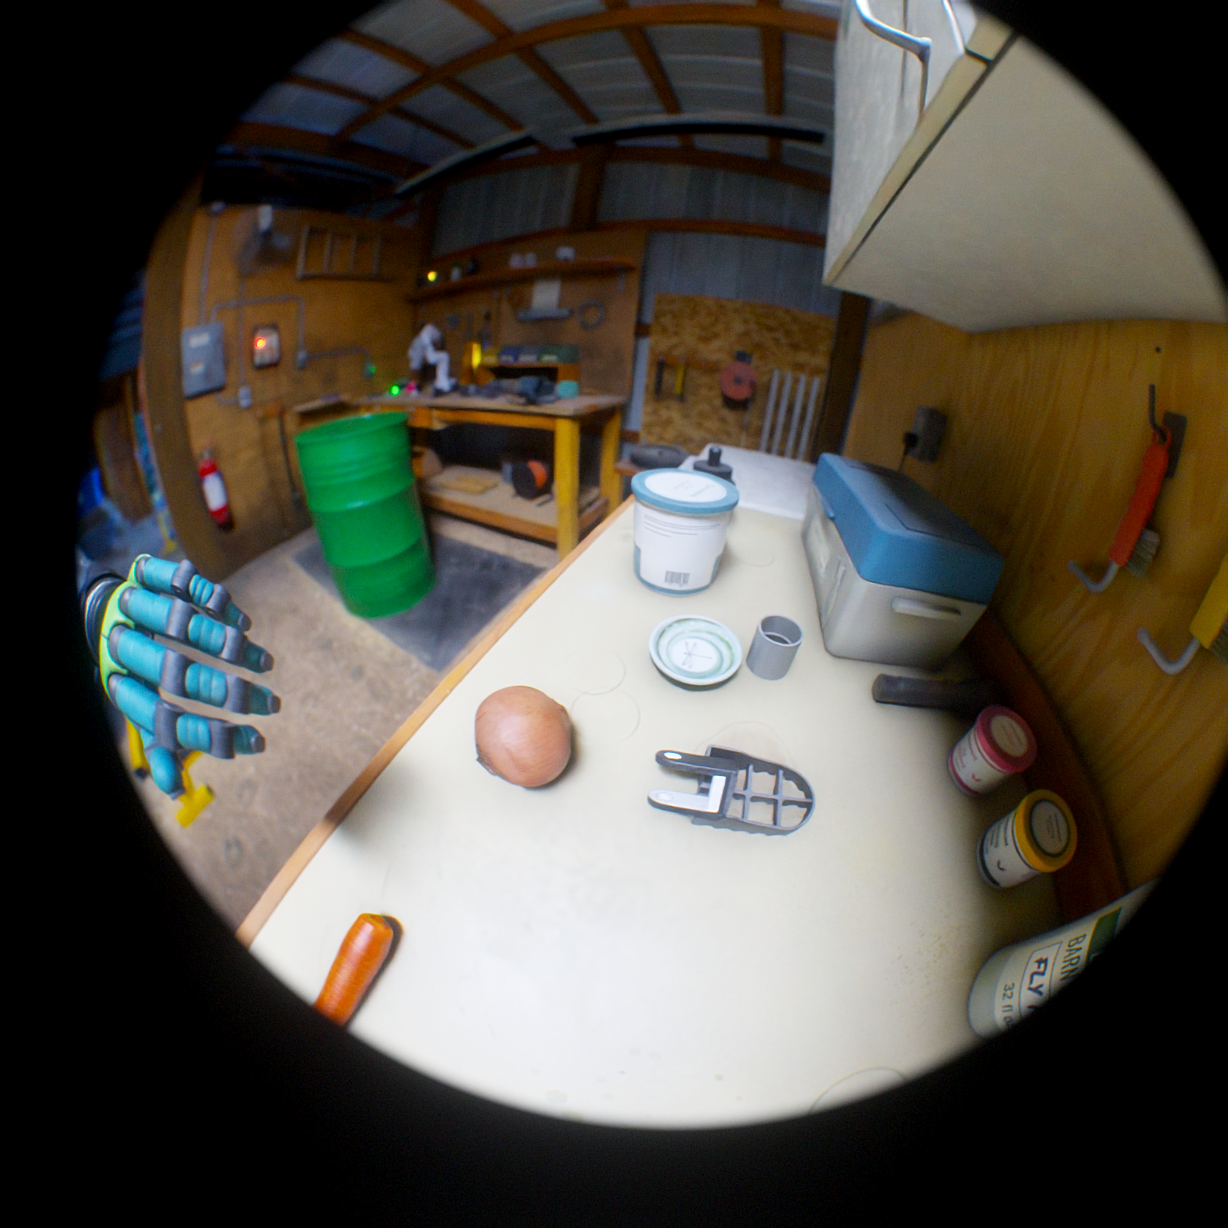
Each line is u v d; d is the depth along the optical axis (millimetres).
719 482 466
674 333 2004
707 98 906
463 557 1843
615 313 1905
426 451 2171
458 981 55
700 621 375
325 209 1893
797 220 1549
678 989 81
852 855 162
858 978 72
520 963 81
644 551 428
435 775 183
